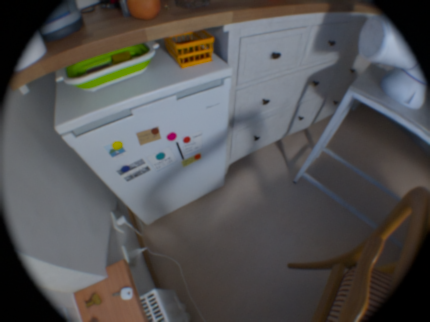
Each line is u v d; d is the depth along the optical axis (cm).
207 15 51.7
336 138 156.0
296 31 72.3
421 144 147.6
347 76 120.9
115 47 46.0
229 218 116.6
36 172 40.2
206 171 100.4
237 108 89.3
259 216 117.3
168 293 67.6
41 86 59.8
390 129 163.9
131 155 66.0
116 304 46.6
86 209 59.4
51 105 64.1
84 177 69.9
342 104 76.4
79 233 48.1
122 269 52.2
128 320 44.4
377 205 119.9
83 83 47.1
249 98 88.5
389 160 142.4
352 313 34.0
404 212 36.0
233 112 89.9
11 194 28.5
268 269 99.6
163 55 66.1
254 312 87.5
